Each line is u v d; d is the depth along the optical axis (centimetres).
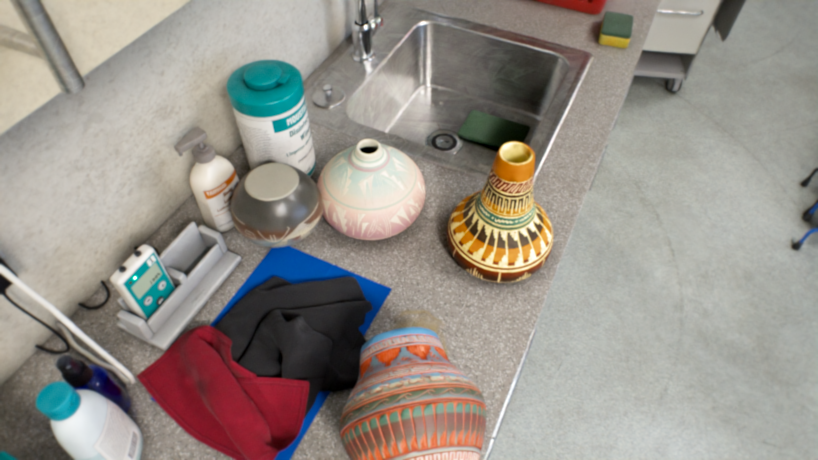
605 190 222.9
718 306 189.3
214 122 97.5
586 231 209.6
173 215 95.3
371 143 87.1
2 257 69.1
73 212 77.1
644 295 191.9
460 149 130.6
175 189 94.4
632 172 229.3
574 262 200.5
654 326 184.3
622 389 170.6
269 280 85.2
